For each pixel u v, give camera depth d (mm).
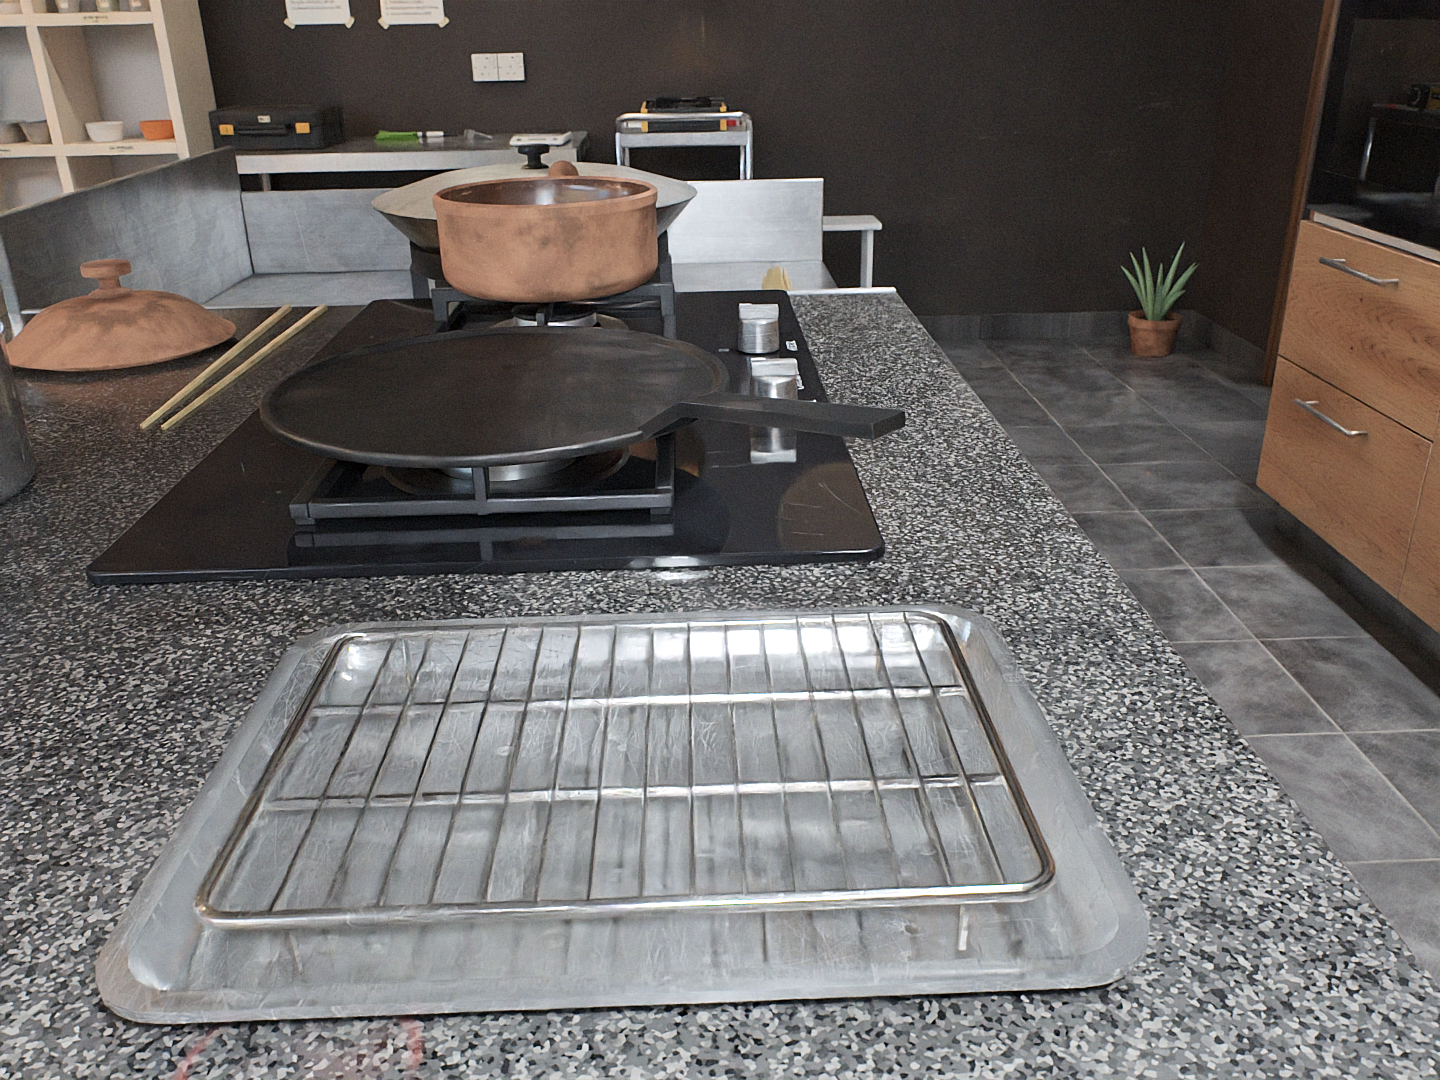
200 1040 361
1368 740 2097
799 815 455
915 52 4252
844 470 777
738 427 861
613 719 519
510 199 1160
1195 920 401
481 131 4307
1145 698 530
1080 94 4327
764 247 1989
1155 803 460
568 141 3975
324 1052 356
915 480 780
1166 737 501
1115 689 537
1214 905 408
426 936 398
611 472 778
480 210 1000
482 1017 368
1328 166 2515
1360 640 2425
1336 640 2427
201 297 1764
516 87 4253
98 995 379
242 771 457
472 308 1228
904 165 4404
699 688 542
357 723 462
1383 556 2361
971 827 446
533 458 660
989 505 739
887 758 488
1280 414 2756
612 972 382
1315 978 376
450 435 698
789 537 679
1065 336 4674
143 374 1049
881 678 547
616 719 519
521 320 1102
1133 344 4432
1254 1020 361
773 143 4358
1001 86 4307
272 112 3824
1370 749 2071
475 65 4189
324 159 3748
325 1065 352
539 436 694
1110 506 3097
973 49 4255
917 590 632
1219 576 2707
